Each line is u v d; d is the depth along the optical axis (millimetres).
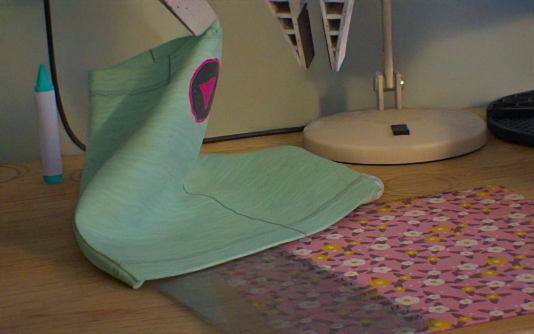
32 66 1180
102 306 793
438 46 1278
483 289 778
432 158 1079
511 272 804
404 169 1065
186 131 891
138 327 755
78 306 795
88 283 836
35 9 1169
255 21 1225
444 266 824
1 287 838
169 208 929
